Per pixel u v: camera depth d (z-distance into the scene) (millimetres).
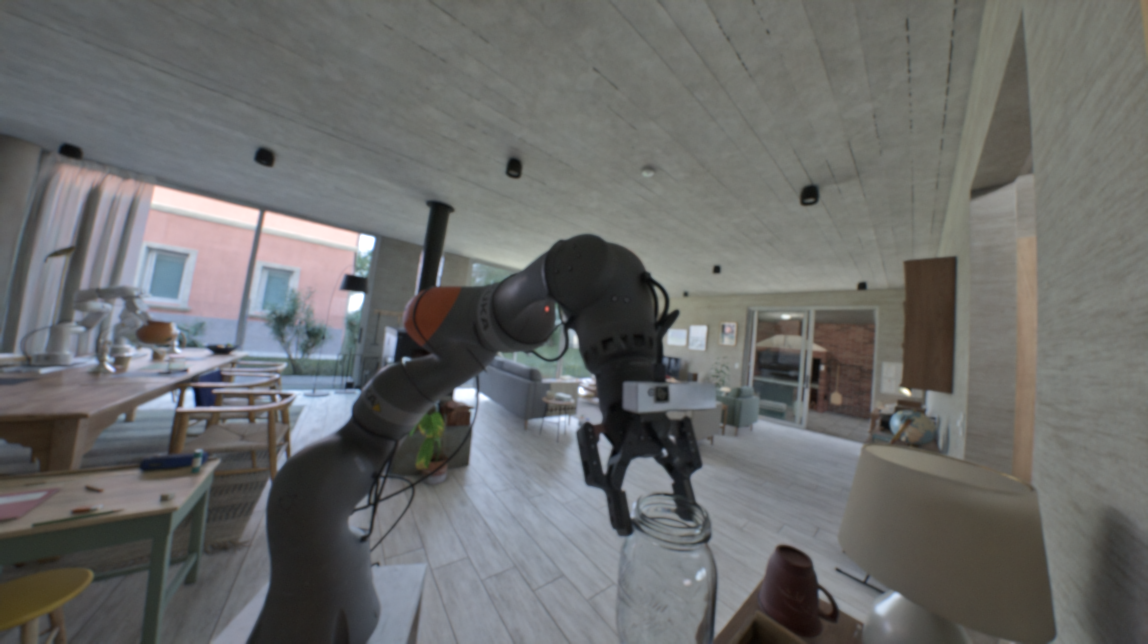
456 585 1450
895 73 1336
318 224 4666
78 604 1055
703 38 1314
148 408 3019
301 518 500
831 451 4445
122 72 1770
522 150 2357
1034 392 1419
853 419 7393
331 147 2519
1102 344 389
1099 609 352
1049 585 361
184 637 1017
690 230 3613
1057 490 485
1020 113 953
